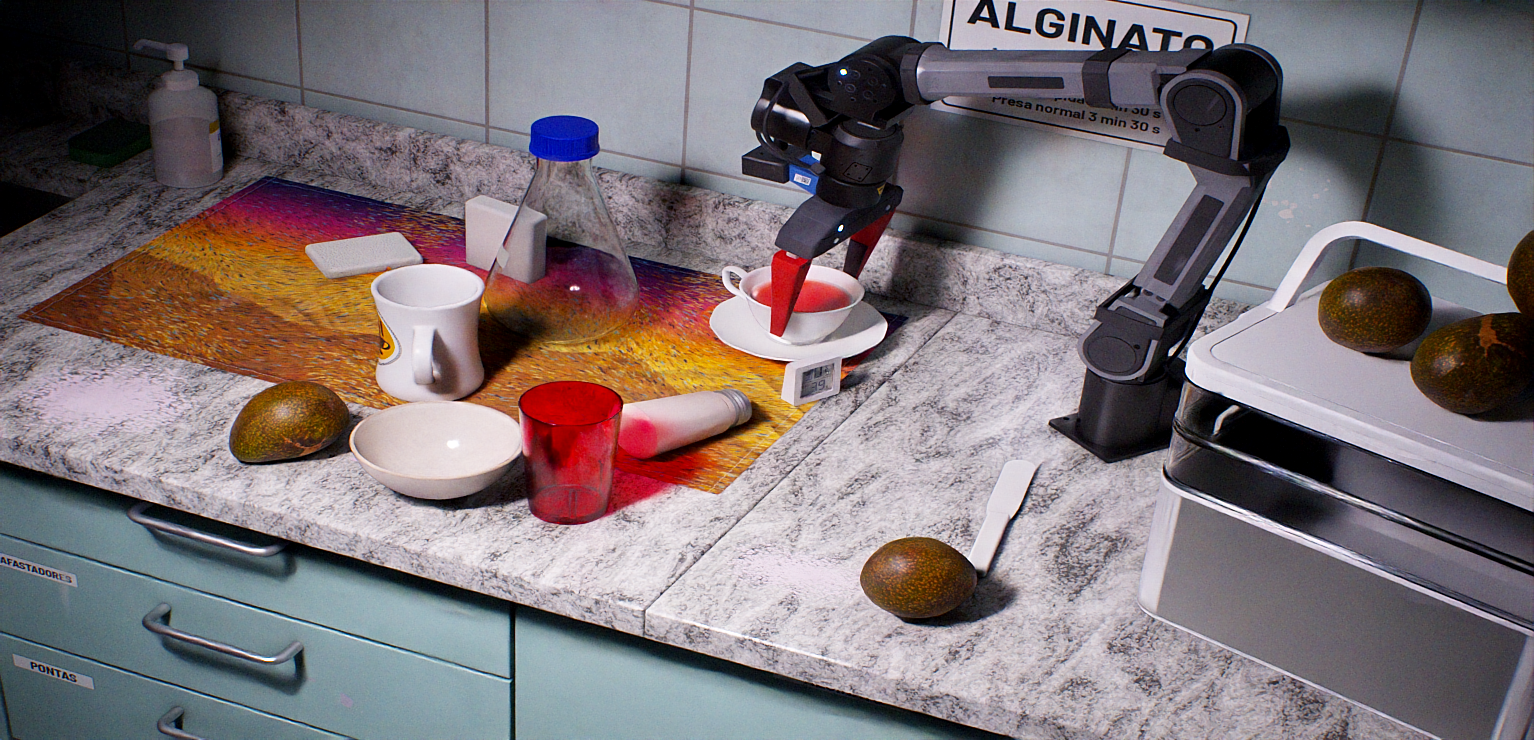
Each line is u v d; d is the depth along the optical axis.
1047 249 2.280
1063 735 1.794
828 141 2.082
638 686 2.005
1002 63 1.967
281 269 2.355
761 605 1.900
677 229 2.408
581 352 2.236
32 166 2.539
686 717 2.005
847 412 2.163
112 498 2.128
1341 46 2.046
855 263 2.257
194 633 2.196
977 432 2.142
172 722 2.290
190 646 2.210
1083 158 2.207
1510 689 1.717
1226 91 1.862
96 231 2.411
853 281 2.258
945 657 1.850
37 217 2.580
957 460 2.100
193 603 2.171
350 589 2.075
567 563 1.939
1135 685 1.829
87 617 2.245
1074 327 2.293
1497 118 2.029
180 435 2.083
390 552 1.964
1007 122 2.213
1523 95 2.008
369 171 2.520
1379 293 1.709
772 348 2.242
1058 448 2.124
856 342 2.253
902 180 2.298
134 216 2.444
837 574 1.941
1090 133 2.186
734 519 2.005
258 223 2.439
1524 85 2.003
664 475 2.058
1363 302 1.710
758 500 2.033
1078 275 2.259
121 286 2.312
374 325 2.265
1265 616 1.831
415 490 1.958
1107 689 1.823
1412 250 1.791
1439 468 1.663
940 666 1.840
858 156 2.073
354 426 2.108
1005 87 1.971
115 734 2.338
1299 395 1.715
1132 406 2.090
